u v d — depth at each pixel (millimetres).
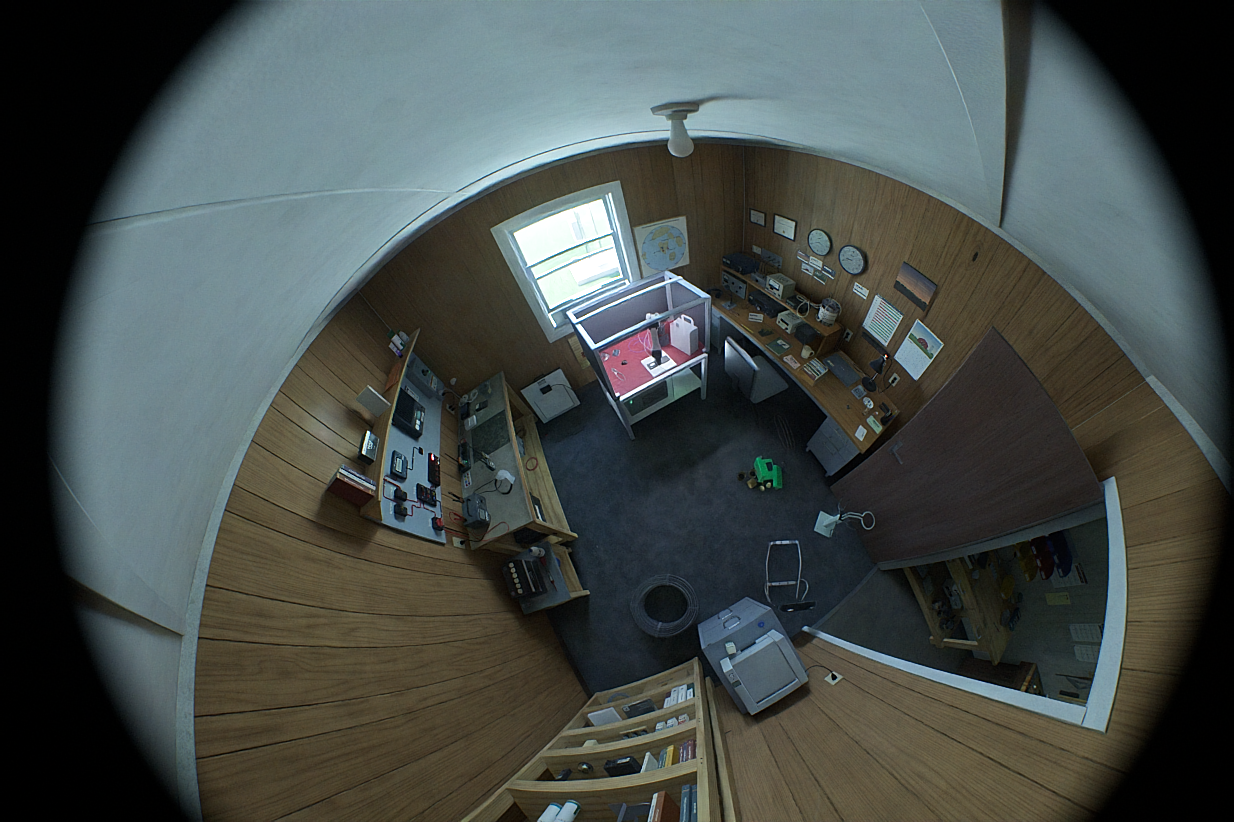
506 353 2217
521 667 1141
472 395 2250
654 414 2791
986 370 397
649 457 2558
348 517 628
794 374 1873
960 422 620
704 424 2630
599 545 2214
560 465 2683
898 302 1099
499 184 1028
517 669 1096
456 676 683
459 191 514
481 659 917
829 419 1739
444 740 331
